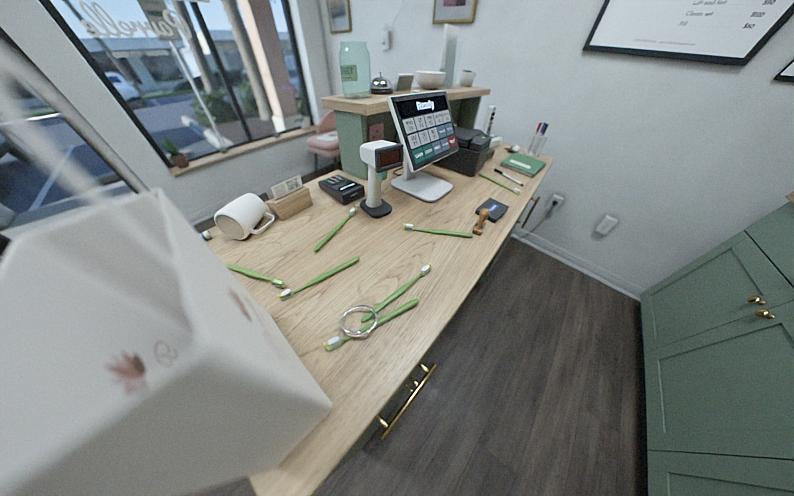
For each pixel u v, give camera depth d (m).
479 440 0.779
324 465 0.217
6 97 0.051
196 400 0.083
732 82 0.635
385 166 0.424
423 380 0.384
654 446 0.651
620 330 1.106
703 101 0.703
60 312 0.116
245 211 0.455
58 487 0.055
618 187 1.053
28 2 0.734
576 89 0.951
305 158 2.312
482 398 0.889
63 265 0.138
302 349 0.312
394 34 1.373
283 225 0.522
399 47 1.409
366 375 0.290
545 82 1.018
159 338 0.192
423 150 0.513
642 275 1.185
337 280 0.406
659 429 0.669
